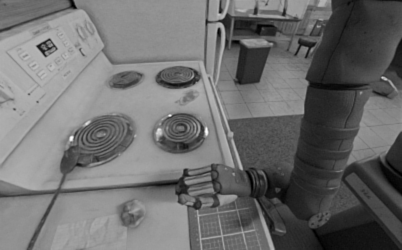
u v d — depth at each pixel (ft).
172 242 1.064
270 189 1.009
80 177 1.357
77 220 1.130
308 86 0.697
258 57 7.179
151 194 1.303
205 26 2.809
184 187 0.891
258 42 6.955
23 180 1.181
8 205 1.171
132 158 1.523
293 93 7.741
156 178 1.365
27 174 1.220
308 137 0.727
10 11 1.450
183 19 2.657
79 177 1.356
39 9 1.791
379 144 5.464
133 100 2.187
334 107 0.602
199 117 1.954
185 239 1.080
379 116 6.657
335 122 0.622
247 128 5.890
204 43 3.040
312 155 0.717
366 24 0.486
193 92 2.356
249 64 7.317
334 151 0.657
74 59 1.905
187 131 1.736
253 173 1.035
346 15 0.530
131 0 2.353
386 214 1.011
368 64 0.509
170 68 2.825
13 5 1.480
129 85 2.629
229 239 1.077
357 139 5.626
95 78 2.401
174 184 1.375
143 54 3.003
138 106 2.095
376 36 0.480
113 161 1.490
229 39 11.213
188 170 0.977
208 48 3.084
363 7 0.485
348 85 0.557
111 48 2.831
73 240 1.037
